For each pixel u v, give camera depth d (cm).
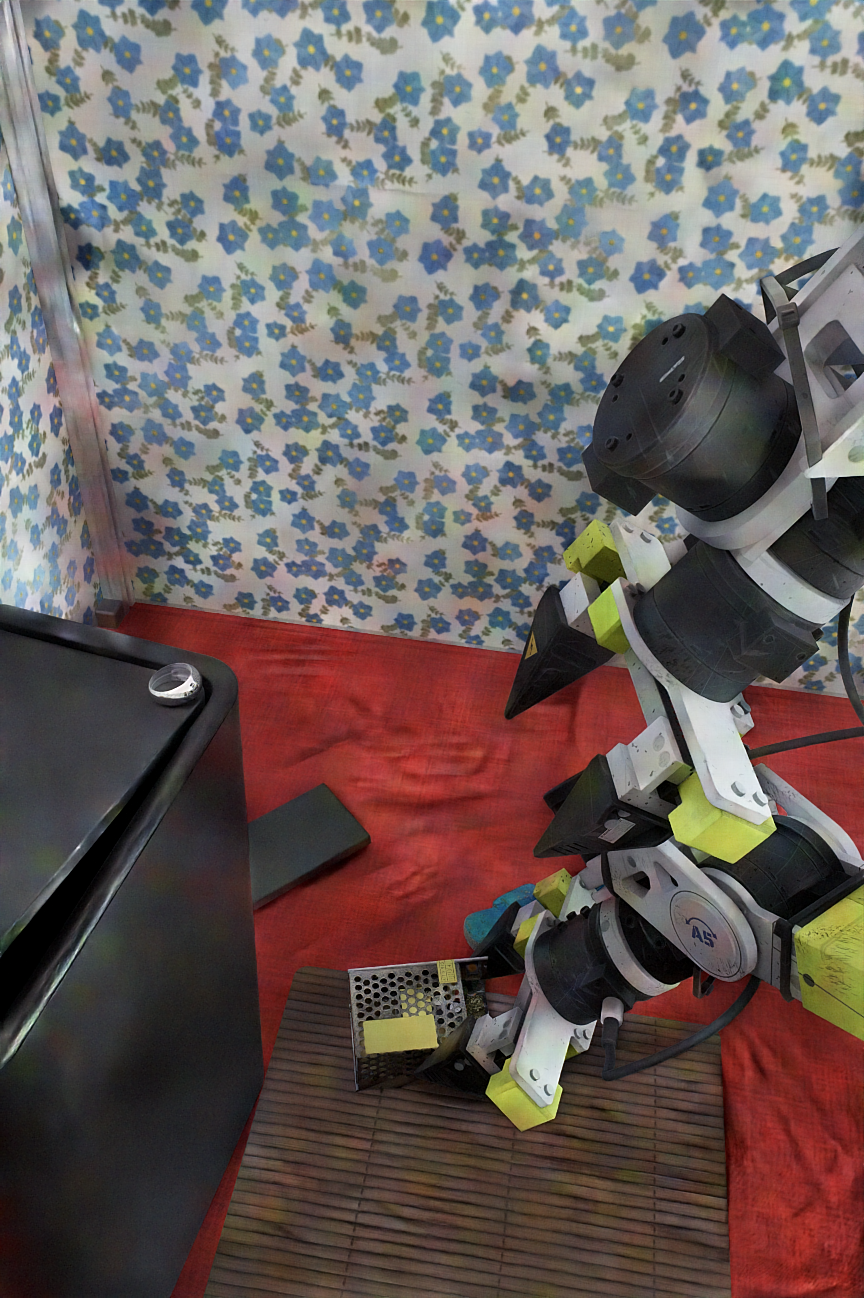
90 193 79.9
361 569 96.5
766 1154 67.4
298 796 84.8
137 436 92.1
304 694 95.1
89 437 90.6
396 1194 64.9
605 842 46.3
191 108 75.0
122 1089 46.8
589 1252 62.8
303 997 73.9
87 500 94.6
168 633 100.5
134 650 50.5
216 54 72.6
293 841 81.8
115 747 45.5
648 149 71.5
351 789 87.5
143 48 73.2
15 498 84.1
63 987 39.0
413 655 98.9
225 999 57.8
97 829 41.8
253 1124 67.7
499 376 83.0
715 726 44.5
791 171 70.9
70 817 42.0
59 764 44.4
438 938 77.8
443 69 70.8
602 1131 67.8
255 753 90.1
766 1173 66.6
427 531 92.8
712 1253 63.0
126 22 72.5
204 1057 56.7
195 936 51.0
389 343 82.9
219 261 81.3
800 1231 64.3
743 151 70.7
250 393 87.7
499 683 96.5
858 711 60.6
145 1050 48.3
